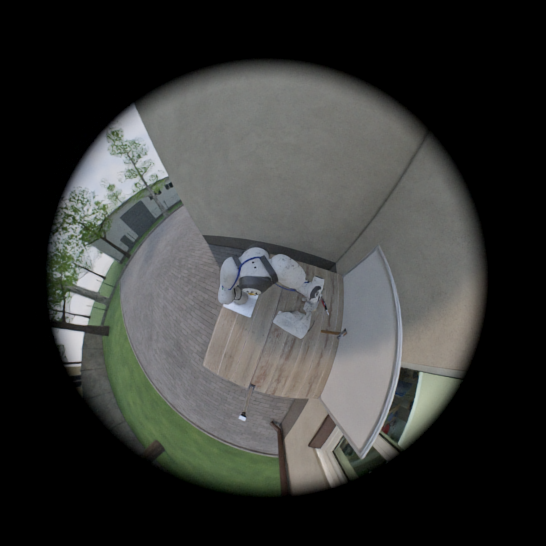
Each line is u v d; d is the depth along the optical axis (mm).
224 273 350
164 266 2134
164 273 1996
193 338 1276
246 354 661
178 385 678
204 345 1238
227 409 601
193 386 762
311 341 692
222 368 577
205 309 1556
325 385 441
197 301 1624
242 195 955
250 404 712
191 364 1010
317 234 1183
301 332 697
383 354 184
